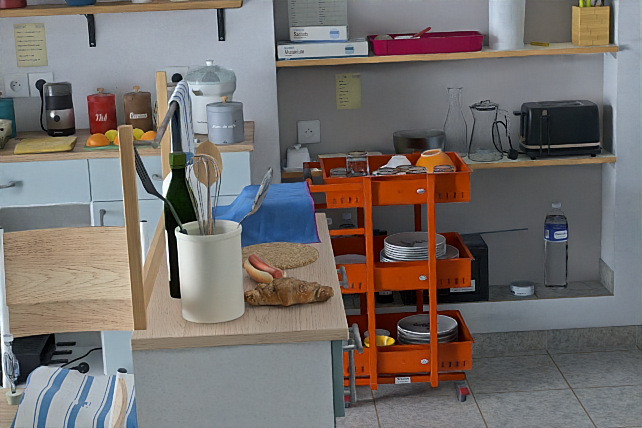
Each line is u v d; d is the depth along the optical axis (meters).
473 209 4.615
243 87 4.291
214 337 2.069
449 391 4.203
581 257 4.678
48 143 3.960
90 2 4.060
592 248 4.671
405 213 4.607
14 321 2.987
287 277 2.210
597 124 4.382
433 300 3.990
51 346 4.353
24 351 4.123
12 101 4.143
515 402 4.088
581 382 4.235
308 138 4.514
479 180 4.590
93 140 3.901
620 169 4.418
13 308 2.986
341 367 2.105
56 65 4.245
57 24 4.213
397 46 4.283
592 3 4.456
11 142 4.078
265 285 2.201
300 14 4.418
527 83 4.513
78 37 4.226
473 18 4.449
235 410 2.113
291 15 4.417
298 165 4.372
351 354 2.550
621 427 3.864
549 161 4.388
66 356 4.373
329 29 4.296
